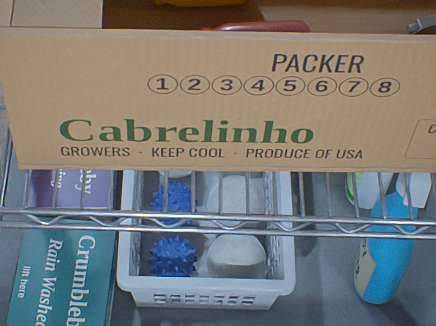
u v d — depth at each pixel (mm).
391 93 693
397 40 646
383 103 703
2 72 663
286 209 1143
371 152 756
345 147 750
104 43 640
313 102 700
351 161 766
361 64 665
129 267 1095
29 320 1068
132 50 647
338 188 1284
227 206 1176
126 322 1156
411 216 760
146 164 763
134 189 1160
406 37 647
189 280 1082
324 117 716
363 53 655
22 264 1108
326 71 670
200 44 643
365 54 656
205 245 1218
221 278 1085
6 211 747
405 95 696
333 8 876
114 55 650
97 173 1185
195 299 1142
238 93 689
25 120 710
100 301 1086
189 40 639
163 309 1168
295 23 820
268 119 716
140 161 759
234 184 1185
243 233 775
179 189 1199
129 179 1155
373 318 1177
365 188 1223
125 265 1088
